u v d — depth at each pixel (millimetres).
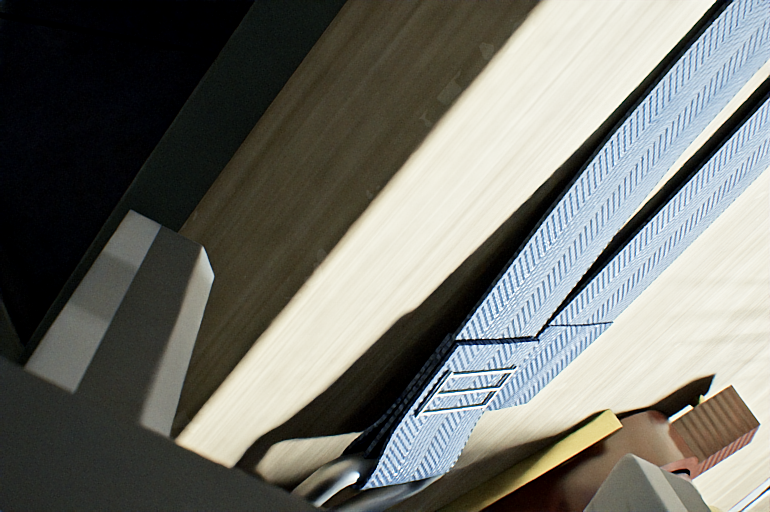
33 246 1452
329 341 194
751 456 506
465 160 169
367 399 222
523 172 182
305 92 175
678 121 191
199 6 1272
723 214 243
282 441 217
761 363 371
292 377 197
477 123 163
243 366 186
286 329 183
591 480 315
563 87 167
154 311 79
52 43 1200
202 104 244
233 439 205
